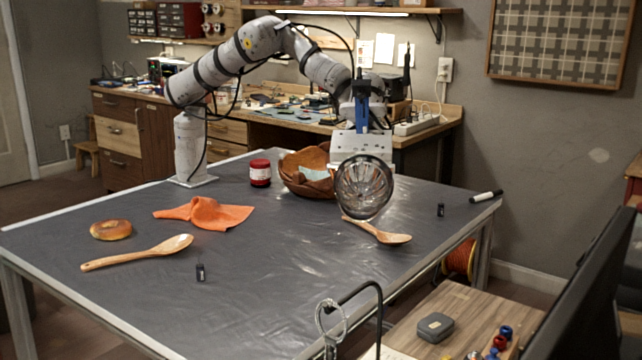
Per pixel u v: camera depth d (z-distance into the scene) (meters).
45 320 2.396
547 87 2.392
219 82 1.483
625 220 0.366
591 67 2.210
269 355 0.907
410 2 2.491
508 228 2.676
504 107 2.532
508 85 2.494
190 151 1.675
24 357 1.444
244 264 1.213
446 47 2.630
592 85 2.216
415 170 2.916
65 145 4.362
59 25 4.131
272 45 1.310
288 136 3.040
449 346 1.021
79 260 1.229
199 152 1.691
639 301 1.087
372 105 1.051
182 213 1.473
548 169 2.482
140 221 1.441
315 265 1.210
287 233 1.371
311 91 3.129
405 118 2.426
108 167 3.699
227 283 1.133
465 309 1.141
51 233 1.367
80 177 4.269
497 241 2.730
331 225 1.420
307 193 1.566
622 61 2.128
